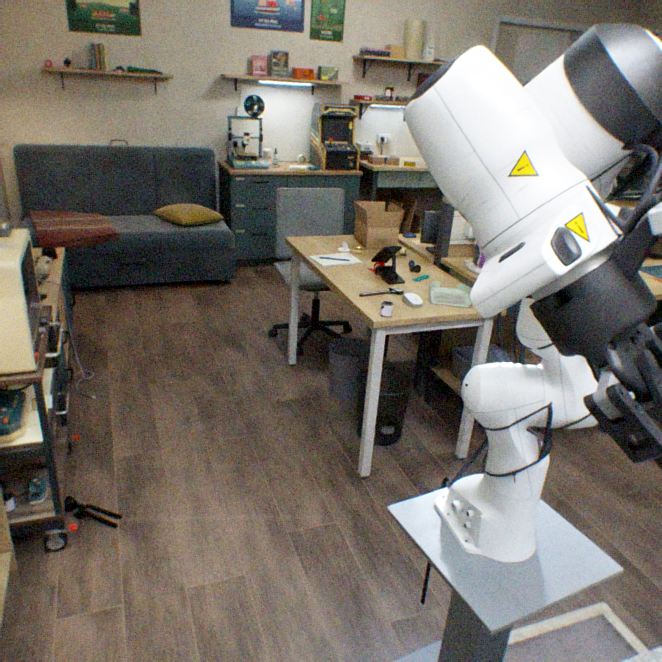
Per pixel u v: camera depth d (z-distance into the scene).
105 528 2.114
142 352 3.390
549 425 1.016
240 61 4.689
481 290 0.386
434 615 1.867
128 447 2.561
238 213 4.679
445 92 0.405
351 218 5.043
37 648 1.674
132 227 4.251
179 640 1.727
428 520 1.231
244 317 3.957
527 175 0.396
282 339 3.678
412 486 2.446
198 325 3.787
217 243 4.324
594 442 2.842
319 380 3.226
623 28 0.431
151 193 4.657
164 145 4.749
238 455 2.560
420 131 0.427
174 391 3.017
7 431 1.819
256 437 2.693
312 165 5.037
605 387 0.383
